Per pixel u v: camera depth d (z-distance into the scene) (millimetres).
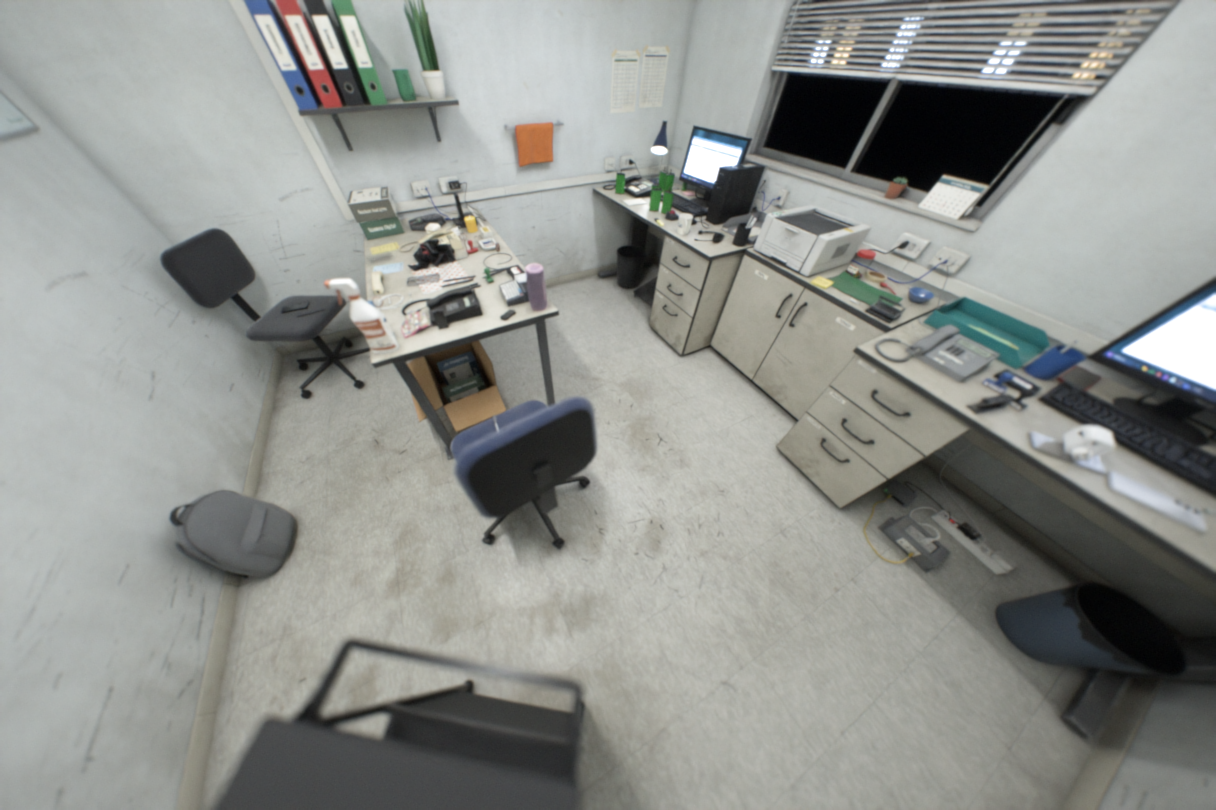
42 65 1142
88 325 1095
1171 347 864
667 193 1956
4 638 691
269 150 1555
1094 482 800
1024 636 1120
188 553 1101
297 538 1410
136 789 794
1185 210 875
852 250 1529
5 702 660
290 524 1376
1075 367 1086
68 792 693
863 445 1286
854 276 1491
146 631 941
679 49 2047
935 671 1114
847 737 1005
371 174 1799
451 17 1526
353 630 1189
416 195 1940
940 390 1018
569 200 2422
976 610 1237
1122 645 1016
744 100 1862
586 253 2816
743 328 1921
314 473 1626
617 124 2199
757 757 978
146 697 883
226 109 1409
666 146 2196
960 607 1244
